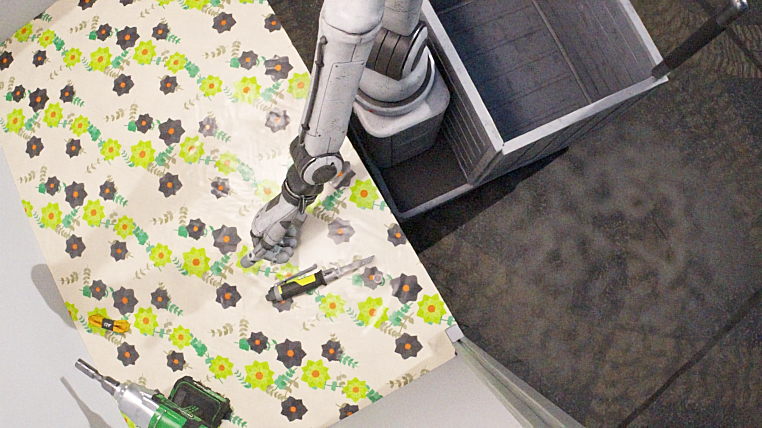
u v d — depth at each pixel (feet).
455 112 5.213
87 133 4.312
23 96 4.344
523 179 6.701
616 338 6.537
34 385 3.234
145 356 4.158
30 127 4.319
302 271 4.186
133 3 4.412
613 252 6.627
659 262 6.617
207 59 4.363
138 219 4.251
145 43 4.378
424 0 4.571
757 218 6.666
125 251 4.229
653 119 6.773
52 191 4.270
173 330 4.178
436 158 6.113
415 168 6.103
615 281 6.597
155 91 4.341
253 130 4.312
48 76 4.358
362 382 4.149
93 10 4.410
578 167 6.716
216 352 4.165
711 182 6.706
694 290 6.586
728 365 6.500
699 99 6.801
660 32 6.879
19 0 4.079
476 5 6.202
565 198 6.683
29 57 4.376
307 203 3.625
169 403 3.429
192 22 4.392
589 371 6.504
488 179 5.973
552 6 5.902
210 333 4.177
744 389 6.470
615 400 6.471
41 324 3.701
